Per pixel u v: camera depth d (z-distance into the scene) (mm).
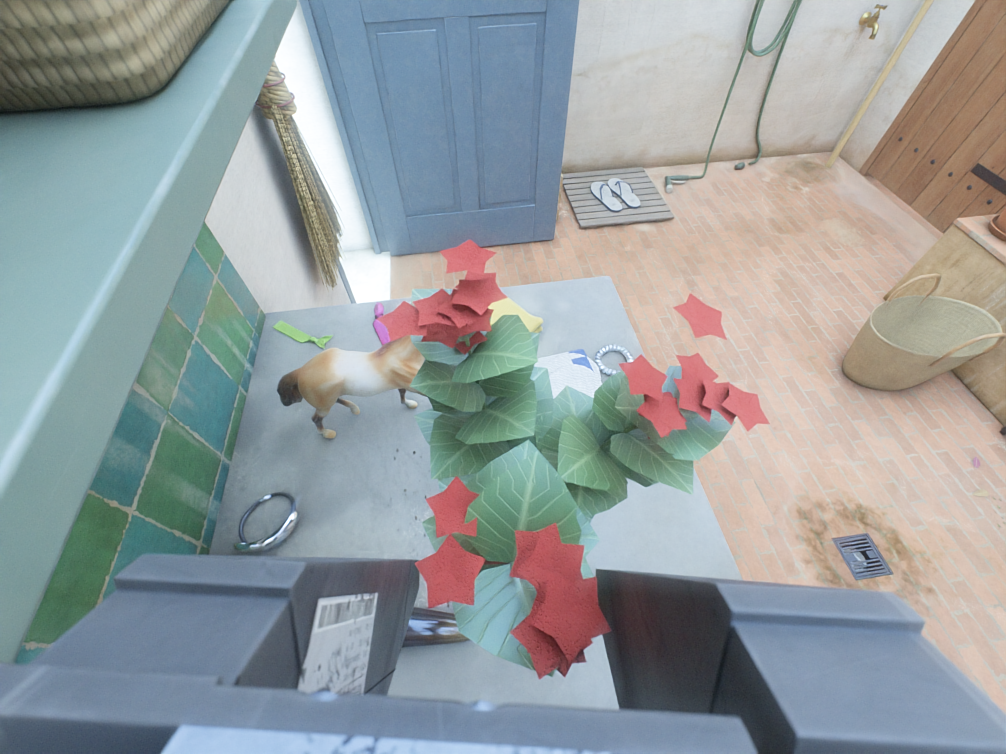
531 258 2092
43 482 105
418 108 1600
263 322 652
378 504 489
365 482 505
